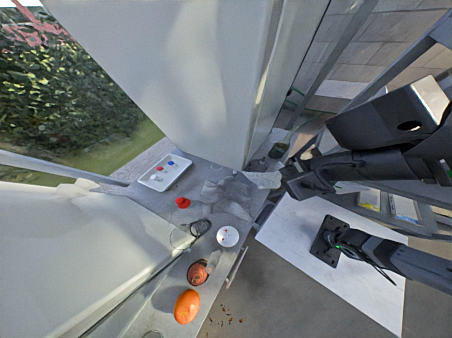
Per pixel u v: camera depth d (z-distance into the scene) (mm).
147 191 501
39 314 94
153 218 389
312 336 690
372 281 317
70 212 202
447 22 227
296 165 198
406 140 102
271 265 887
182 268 345
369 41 1160
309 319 728
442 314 714
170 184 489
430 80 92
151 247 238
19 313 90
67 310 103
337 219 403
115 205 356
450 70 1082
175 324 284
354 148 135
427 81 91
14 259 121
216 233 395
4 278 105
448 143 87
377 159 126
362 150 142
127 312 297
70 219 194
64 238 170
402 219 605
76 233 189
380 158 124
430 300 749
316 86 454
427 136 92
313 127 1833
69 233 183
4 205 150
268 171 531
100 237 203
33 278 113
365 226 394
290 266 879
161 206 459
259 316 745
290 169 216
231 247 369
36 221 158
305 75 1603
